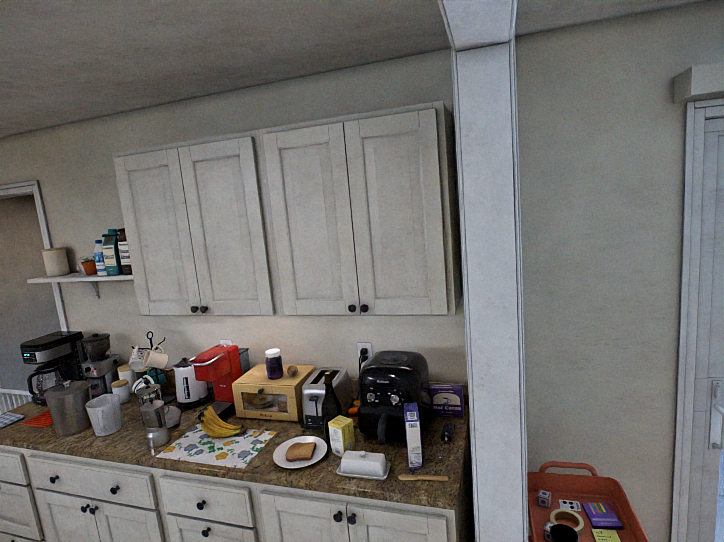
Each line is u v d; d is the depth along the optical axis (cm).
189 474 161.7
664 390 165.1
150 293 192.2
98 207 234.2
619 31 148.8
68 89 173.6
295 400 184.3
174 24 124.7
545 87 158.9
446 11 77.9
